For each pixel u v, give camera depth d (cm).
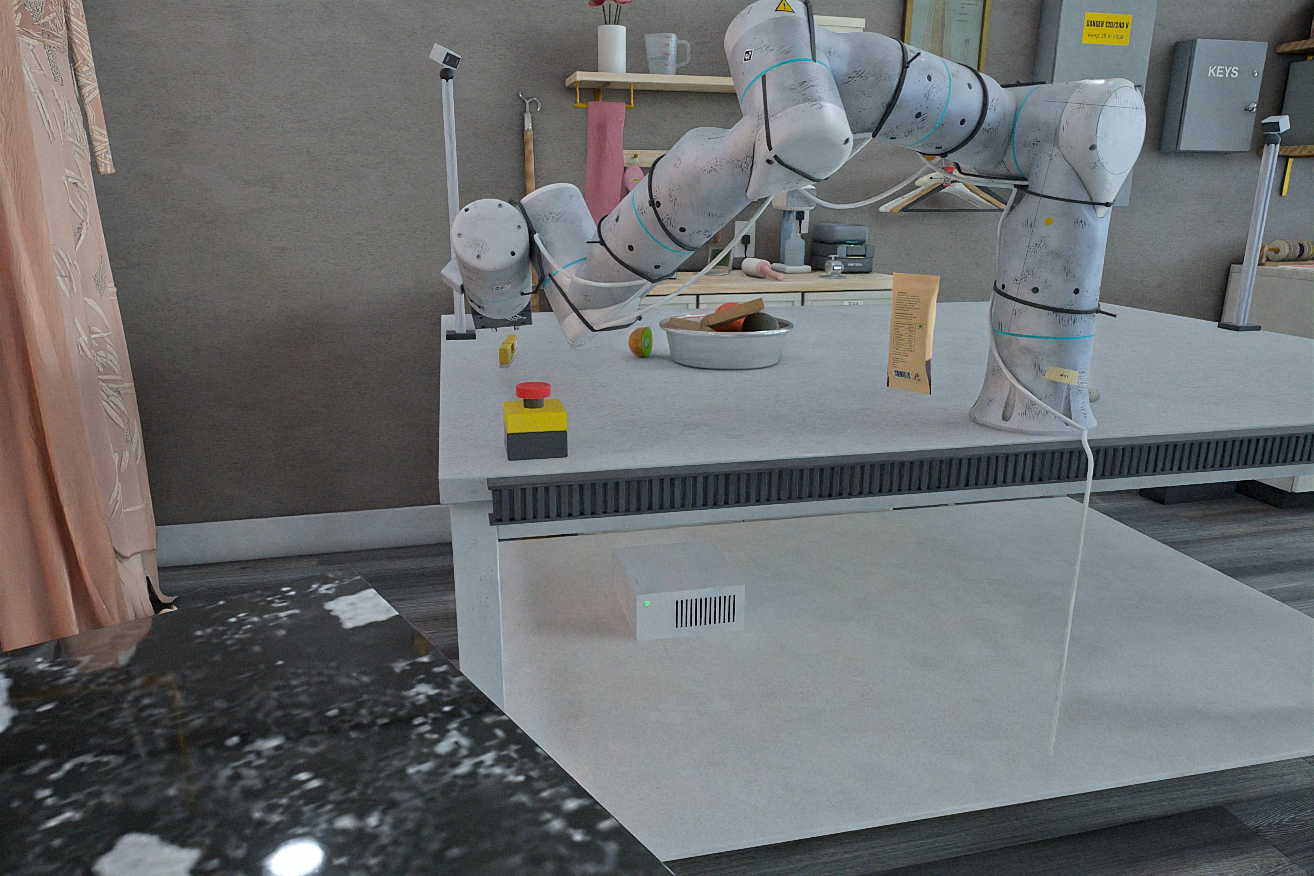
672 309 228.7
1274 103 325.0
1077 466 109.7
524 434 100.3
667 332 157.0
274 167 250.5
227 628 47.1
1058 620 188.7
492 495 95.3
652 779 137.1
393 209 261.0
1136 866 152.5
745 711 155.1
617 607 193.4
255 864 30.7
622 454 103.5
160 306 252.7
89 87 217.3
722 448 106.1
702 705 156.8
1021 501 260.9
